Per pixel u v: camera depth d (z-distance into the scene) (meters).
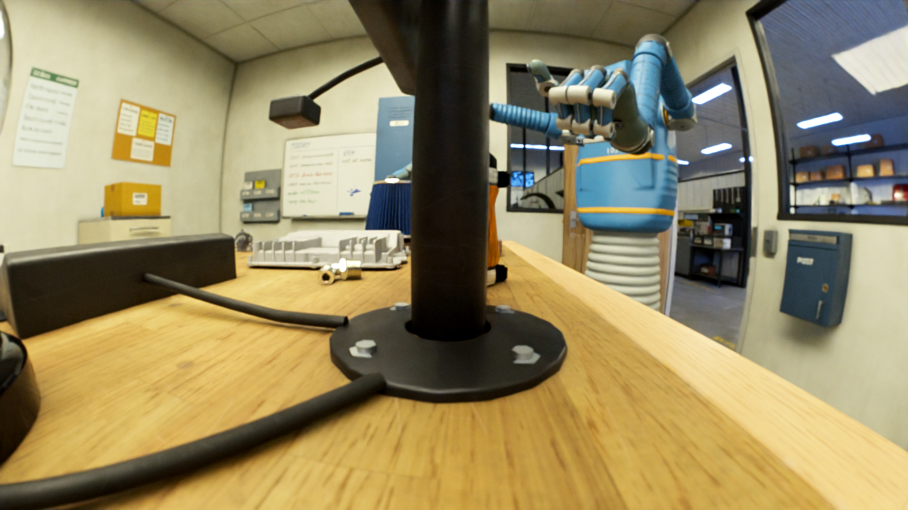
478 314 0.143
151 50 1.309
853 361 0.543
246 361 0.110
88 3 0.560
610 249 1.193
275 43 2.220
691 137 9.265
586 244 2.262
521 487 0.058
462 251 0.135
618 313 0.197
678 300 3.546
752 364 0.098
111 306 0.125
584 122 0.394
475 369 0.111
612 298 0.240
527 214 2.449
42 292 0.068
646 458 0.061
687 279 5.033
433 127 0.130
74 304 0.093
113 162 1.237
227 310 0.174
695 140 9.504
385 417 0.086
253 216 2.471
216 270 0.249
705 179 5.059
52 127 0.654
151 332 0.115
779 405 0.064
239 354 0.115
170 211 1.882
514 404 0.096
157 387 0.073
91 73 0.843
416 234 0.139
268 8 1.686
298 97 0.406
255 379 0.097
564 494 0.054
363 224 2.503
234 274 0.277
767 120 1.093
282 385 0.097
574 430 0.079
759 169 1.221
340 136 2.432
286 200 2.496
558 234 2.454
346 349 0.124
